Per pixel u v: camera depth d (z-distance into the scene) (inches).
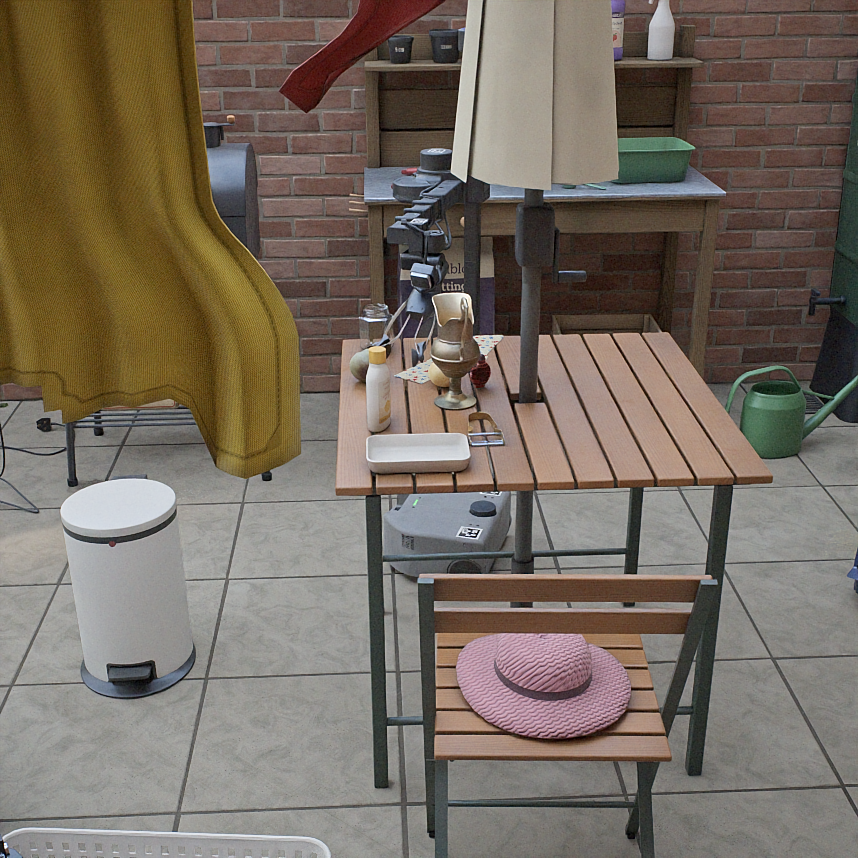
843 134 163.16
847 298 162.40
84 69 37.88
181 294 40.95
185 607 109.58
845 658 111.59
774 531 134.65
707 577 63.68
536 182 82.92
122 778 96.51
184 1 37.40
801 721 102.82
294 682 108.57
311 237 165.27
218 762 98.29
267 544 132.58
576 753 71.53
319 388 174.51
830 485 145.63
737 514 138.54
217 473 149.65
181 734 101.71
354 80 156.82
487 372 97.96
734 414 166.30
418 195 114.31
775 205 166.75
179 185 39.13
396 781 95.98
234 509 140.57
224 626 117.27
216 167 134.01
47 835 77.46
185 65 38.37
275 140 159.48
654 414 93.06
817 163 164.63
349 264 167.05
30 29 37.06
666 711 74.13
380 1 37.11
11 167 38.72
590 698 74.74
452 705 75.96
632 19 155.50
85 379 41.57
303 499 142.76
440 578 63.89
